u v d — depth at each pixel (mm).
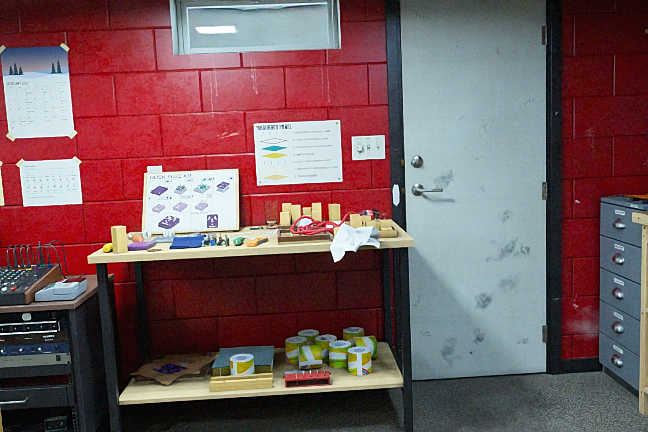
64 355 2555
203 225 3015
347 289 3259
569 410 2934
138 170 3129
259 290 3235
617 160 3253
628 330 3029
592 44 3174
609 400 3021
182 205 3048
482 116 3188
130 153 3117
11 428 2670
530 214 3263
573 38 3165
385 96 3150
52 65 3046
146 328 3175
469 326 3319
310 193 3189
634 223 2925
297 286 3243
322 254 3230
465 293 3296
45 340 2543
